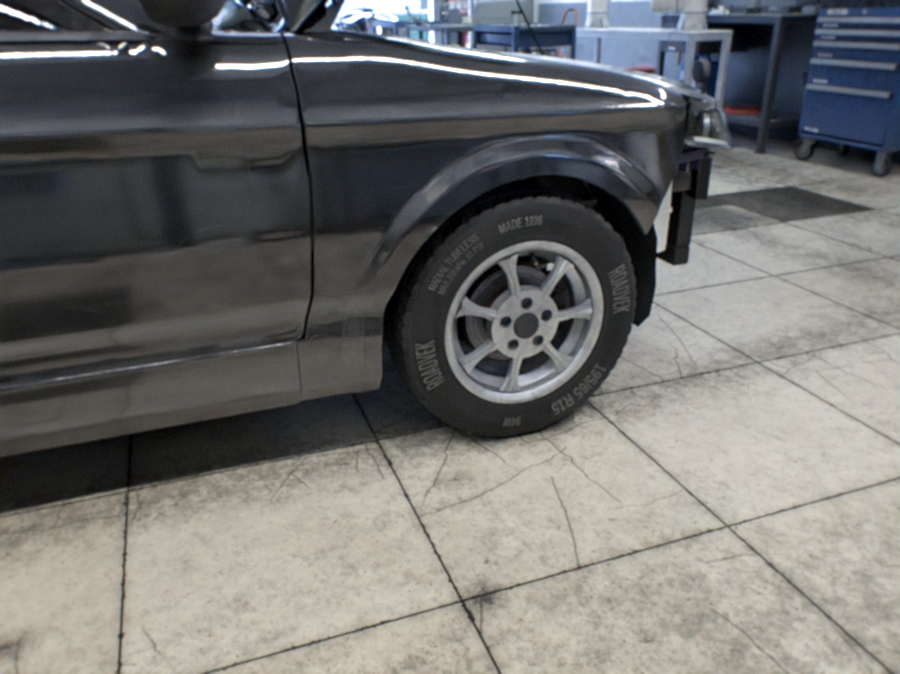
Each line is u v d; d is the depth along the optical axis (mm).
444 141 1492
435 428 1937
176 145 1322
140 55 1279
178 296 1423
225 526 1586
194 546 1529
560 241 1688
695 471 1733
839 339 2380
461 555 1486
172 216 1360
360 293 1548
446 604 1366
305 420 1987
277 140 1377
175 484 1731
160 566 1476
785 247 3265
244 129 1341
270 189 1404
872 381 2117
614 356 1873
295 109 1370
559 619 1327
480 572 1441
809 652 1248
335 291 1530
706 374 2179
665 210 1990
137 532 1574
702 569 1435
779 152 5260
